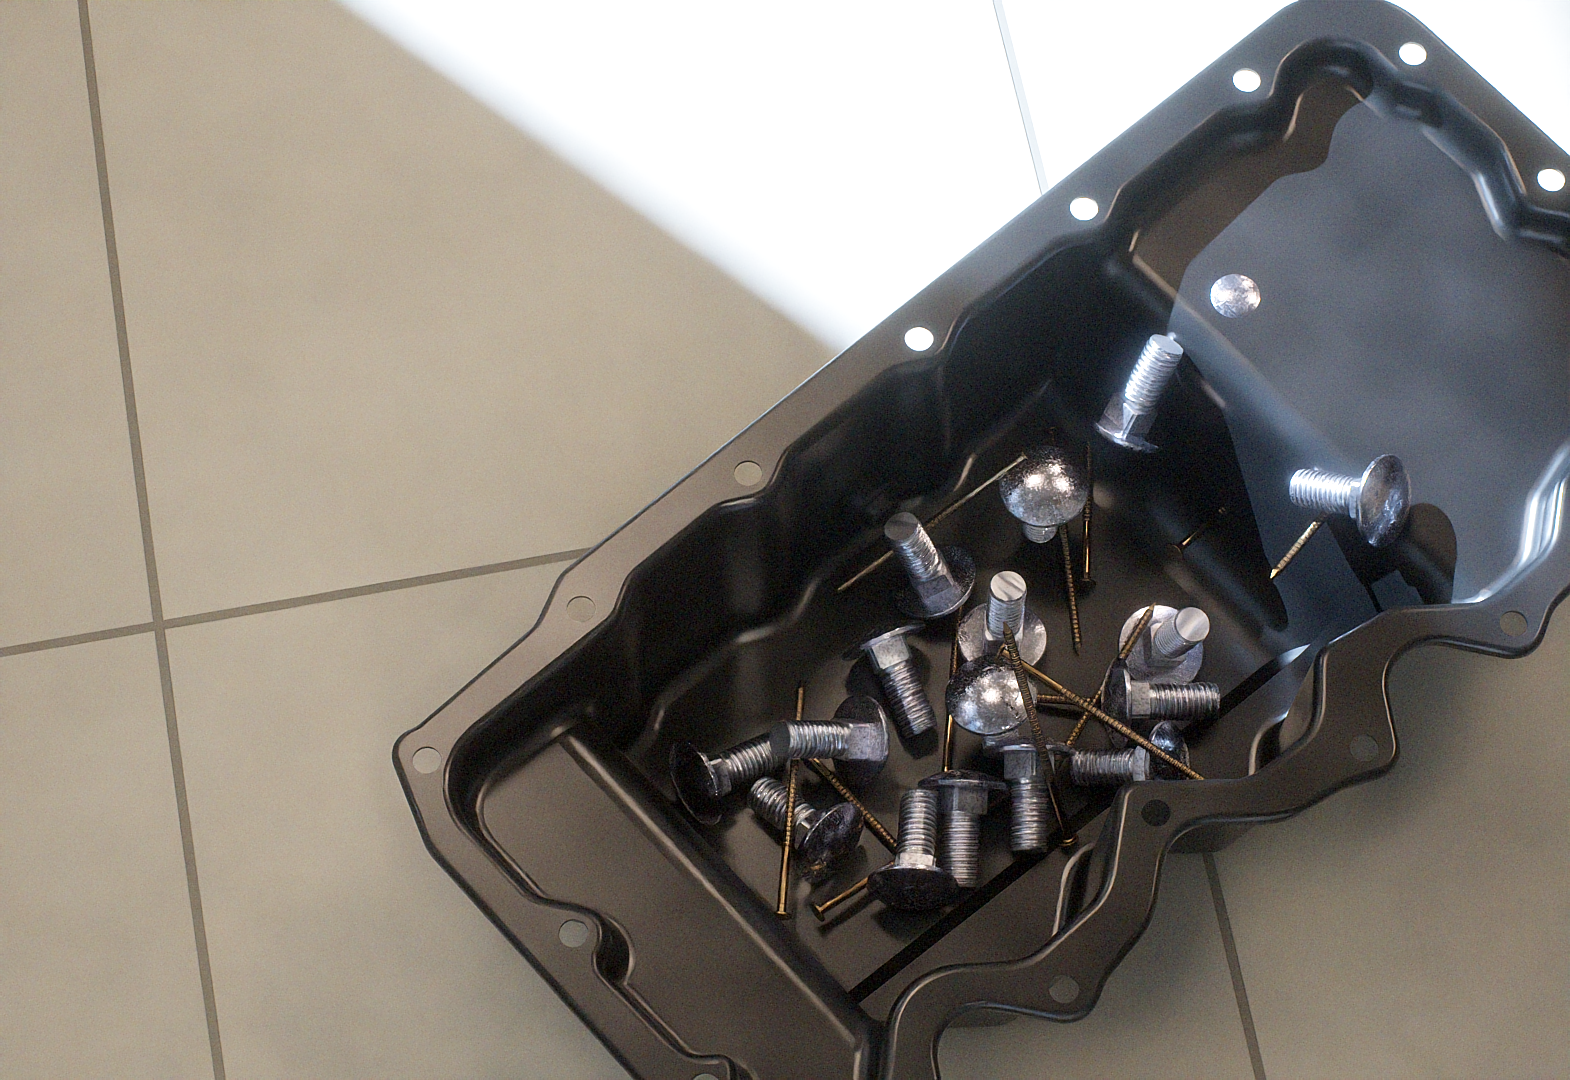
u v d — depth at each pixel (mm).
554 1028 1284
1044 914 1289
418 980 1291
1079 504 1320
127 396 1382
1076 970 1193
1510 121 1315
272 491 1366
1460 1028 1279
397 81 1435
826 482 1303
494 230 1408
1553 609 1242
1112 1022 1282
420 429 1375
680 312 1393
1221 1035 1280
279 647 1342
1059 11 1443
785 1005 1216
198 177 1419
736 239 1405
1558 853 1304
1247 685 1326
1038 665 1334
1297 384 1298
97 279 1402
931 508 1358
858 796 1315
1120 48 1436
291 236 1408
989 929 1287
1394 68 1324
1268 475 1306
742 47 1438
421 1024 1285
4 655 1342
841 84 1431
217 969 1294
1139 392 1307
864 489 1323
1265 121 1327
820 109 1427
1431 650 1335
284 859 1310
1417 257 1314
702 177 1416
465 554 1355
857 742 1301
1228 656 1334
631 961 1220
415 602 1348
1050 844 1303
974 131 1422
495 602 1348
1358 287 1310
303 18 1447
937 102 1428
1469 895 1298
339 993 1290
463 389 1382
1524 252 1312
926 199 1411
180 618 1347
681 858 1238
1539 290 1307
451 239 1407
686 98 1430
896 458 1331
